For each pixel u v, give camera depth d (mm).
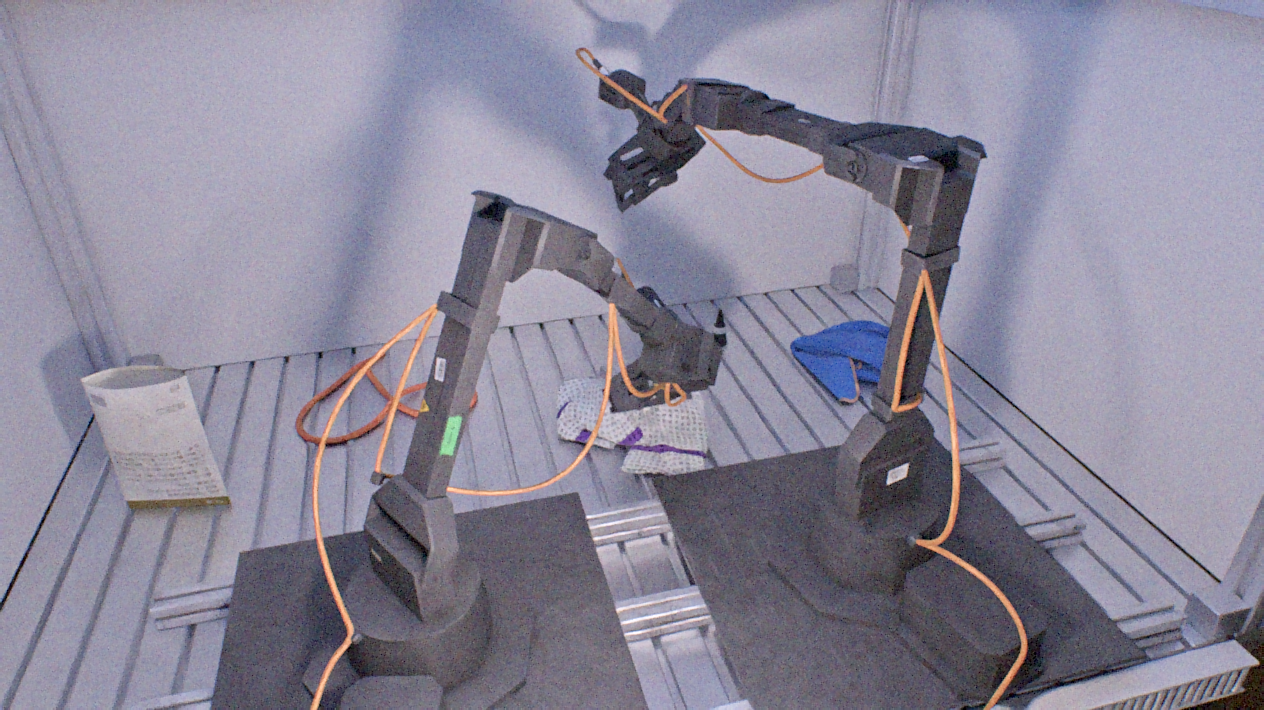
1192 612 881
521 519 980
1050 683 825
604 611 861
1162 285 958
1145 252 974
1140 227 976
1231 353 886
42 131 1106
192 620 895
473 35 1212
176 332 1309
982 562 915
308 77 1183
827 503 875
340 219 1290
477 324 693
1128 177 982
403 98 1229
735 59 1329
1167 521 997
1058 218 1100
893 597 861
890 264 1515
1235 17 831
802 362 1332
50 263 1168
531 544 945
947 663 791
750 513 985
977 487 1022
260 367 1346
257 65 1159
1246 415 879
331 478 1105
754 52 1331
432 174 1293
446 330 717
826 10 1328
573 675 794
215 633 887
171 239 1241
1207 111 874
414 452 739
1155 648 859
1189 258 919
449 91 1241
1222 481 918
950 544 926
